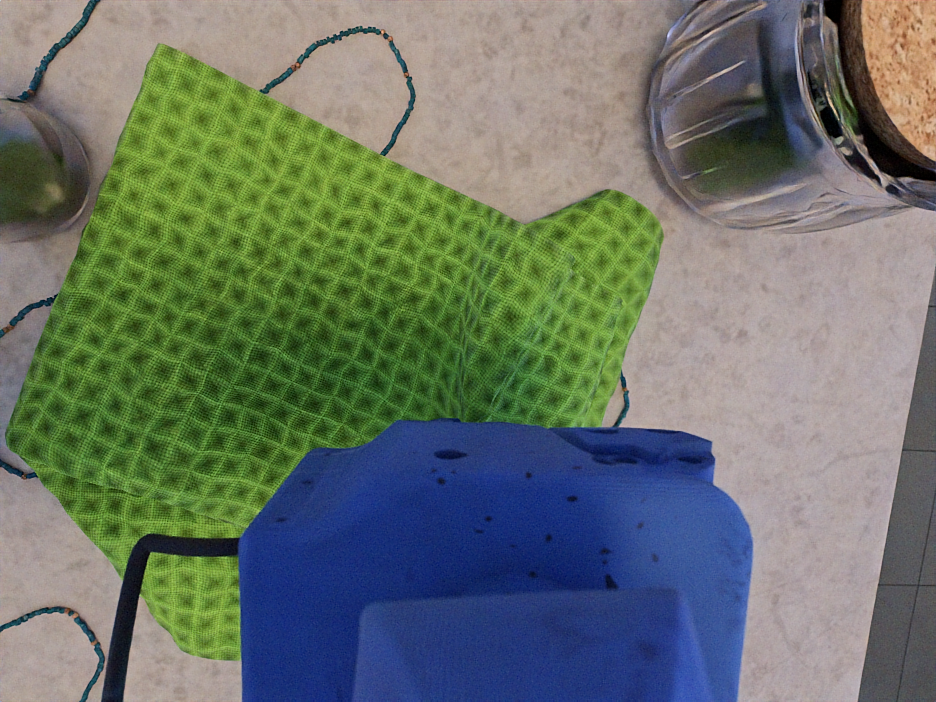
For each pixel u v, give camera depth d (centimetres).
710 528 7.3
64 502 18.1
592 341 18.2
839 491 22.6
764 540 22.5
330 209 18.2
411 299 18.3
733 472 21.9
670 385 21.1
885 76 11.2
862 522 22.9
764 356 21.4
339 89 18.4
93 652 20.0
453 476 7.4
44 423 16.7
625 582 7.4
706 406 21.4
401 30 18.3
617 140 19.6
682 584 7.5
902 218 21.3
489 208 17.4
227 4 17.7
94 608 19.8
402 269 18.4
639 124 19.7
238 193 17.8
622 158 19.7
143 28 17.5
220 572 19.3
